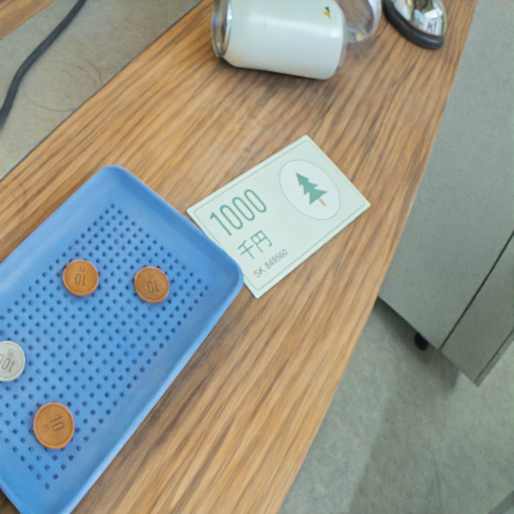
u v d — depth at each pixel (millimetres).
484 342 1217
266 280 388
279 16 440
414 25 528
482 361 1247
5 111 459
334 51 447
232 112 467
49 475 328
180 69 492
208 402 350
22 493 320
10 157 442
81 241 399
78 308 374
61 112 465
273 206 418
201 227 408
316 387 353
